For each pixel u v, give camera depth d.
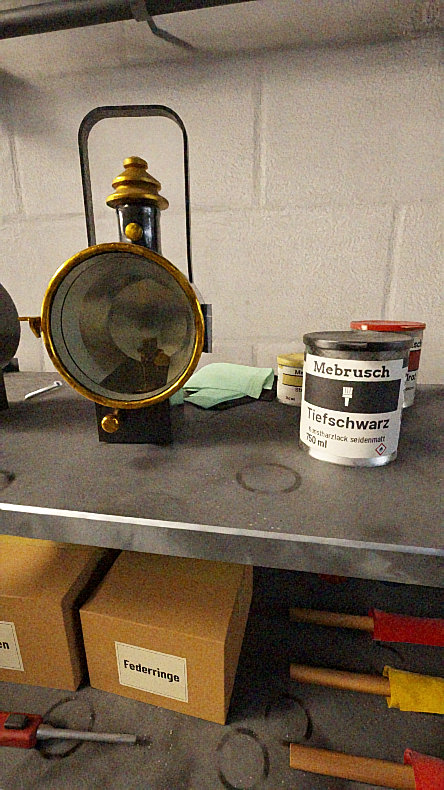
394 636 0.557
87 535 0.274
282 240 0.676
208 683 0.445
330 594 0.661
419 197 0.619
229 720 0.464
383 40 0.571
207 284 0.722
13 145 0.716
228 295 0.720
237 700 0.488
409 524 0.255
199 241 0.703
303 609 0.604
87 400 0.571
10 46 0.669
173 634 0.438
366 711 0.473
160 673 0.461
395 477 0.321
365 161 0.619
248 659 0.543
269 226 0.673
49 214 0.740
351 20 0.571
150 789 0.398
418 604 0.638
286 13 0.583
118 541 0.270
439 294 0.653
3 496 0.295
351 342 0.312
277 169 0.646
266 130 0.633
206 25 0.607
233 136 0.644
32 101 0.688
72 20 0.579
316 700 0.487
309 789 0.397
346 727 0.455
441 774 0.382
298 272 0.686
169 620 0.452
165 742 0.441
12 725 0.435
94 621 0.466
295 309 0.705
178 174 0.677
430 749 0.432
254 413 0.501
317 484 0.311
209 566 0.542
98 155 0.693
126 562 0.552
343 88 0.597
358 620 0.582
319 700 0.487
